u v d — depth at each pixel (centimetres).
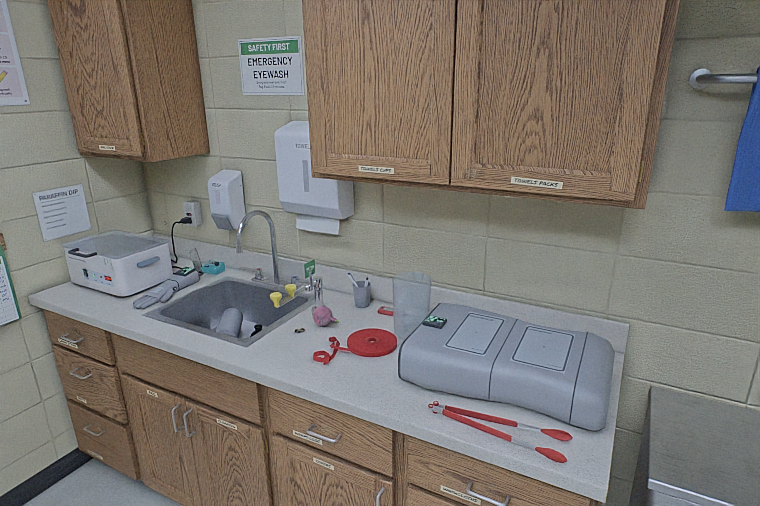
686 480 112.6
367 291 187.5
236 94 202.5
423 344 139.6
